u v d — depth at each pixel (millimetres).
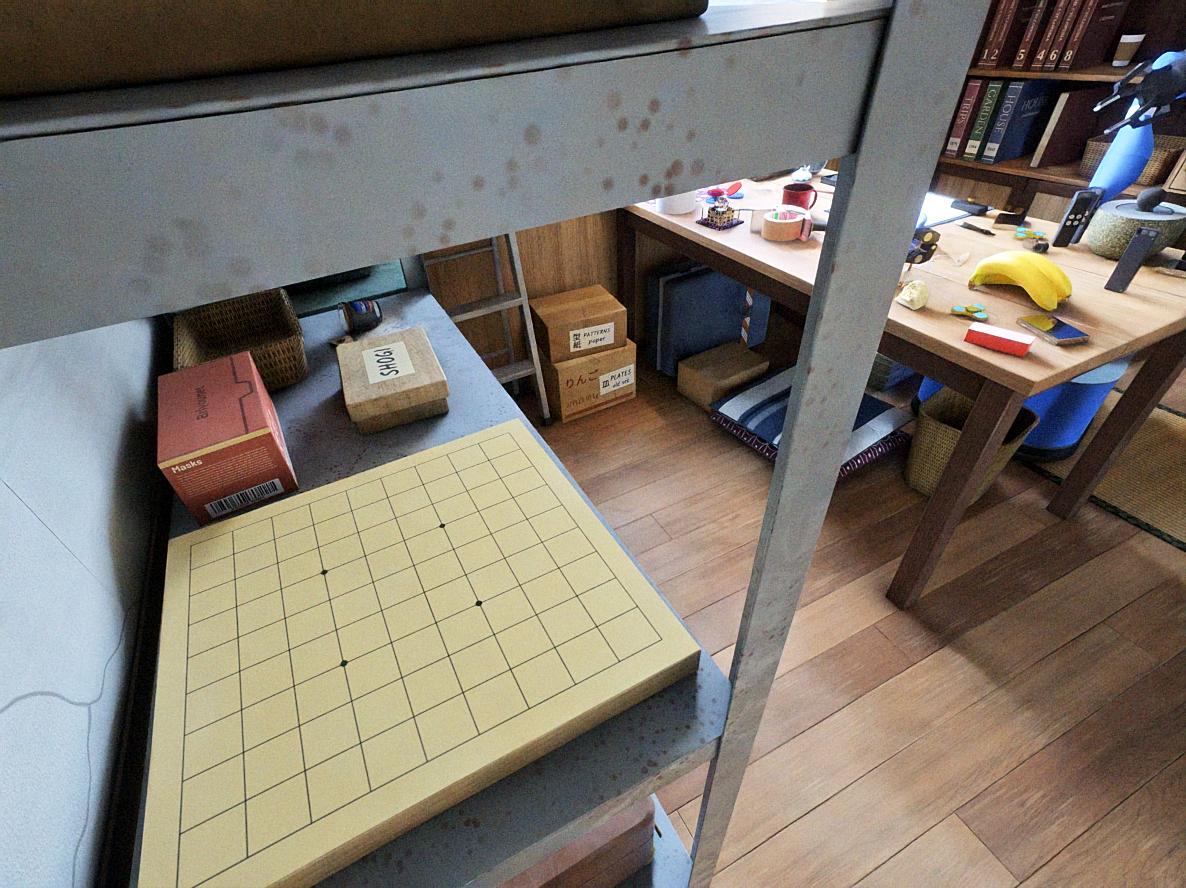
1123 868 1028
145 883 320
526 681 394
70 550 430
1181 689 1257
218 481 565
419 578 472
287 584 477
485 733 368
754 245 1536
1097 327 1082
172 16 121
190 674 418
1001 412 1061
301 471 639
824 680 1323
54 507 429
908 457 1762
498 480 559
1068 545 1569
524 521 513
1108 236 1267
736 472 1896
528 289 2152
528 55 117
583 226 2108
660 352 2309
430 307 953
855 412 228
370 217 114
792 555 274
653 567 1617
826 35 136
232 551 511
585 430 2137
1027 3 2265
